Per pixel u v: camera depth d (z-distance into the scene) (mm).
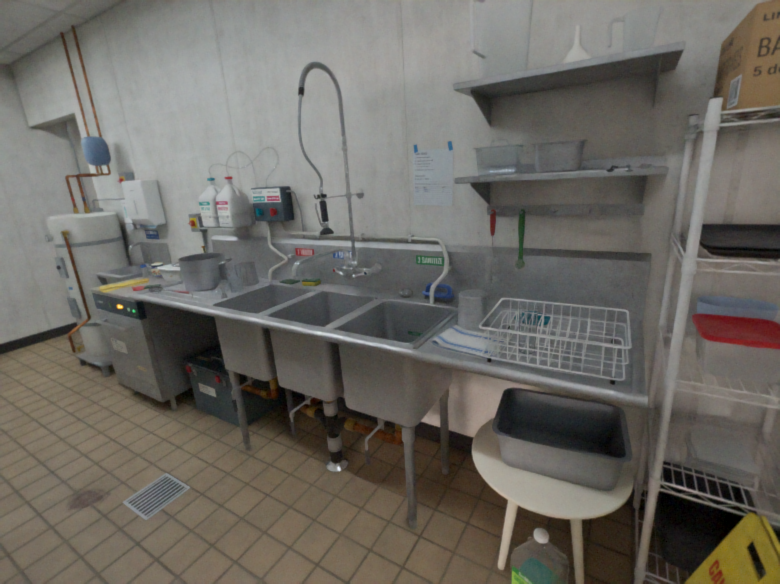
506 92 1457
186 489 1955
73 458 2240
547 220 1579
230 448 2244
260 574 1510
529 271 1635
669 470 1537
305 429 2374
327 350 1638
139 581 1511
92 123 3198
